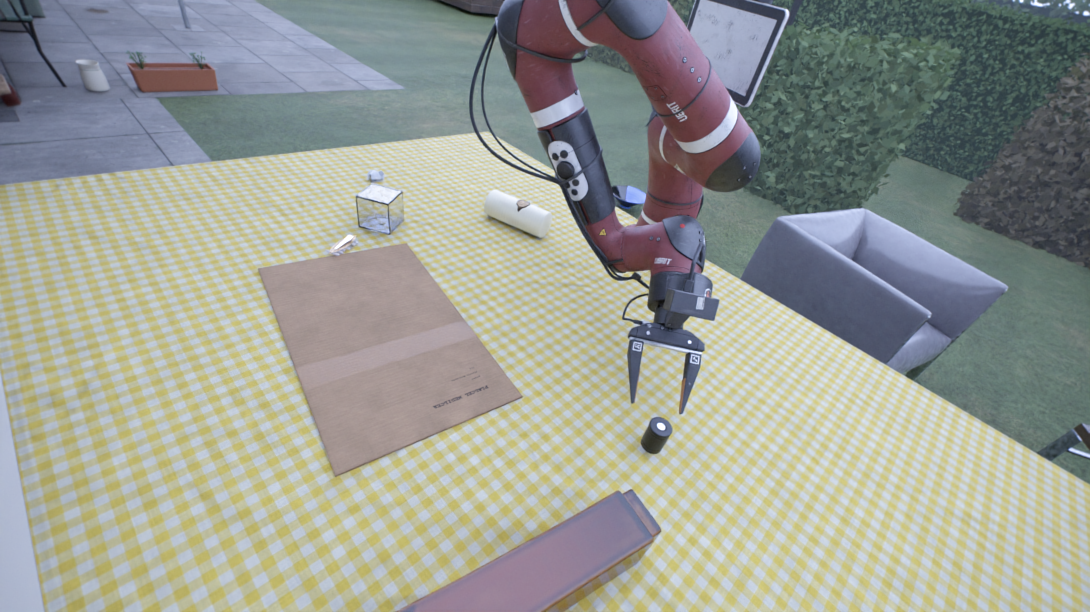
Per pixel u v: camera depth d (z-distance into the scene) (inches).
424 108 170.49
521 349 32.85
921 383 95.73
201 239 35.51
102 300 29.00
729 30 34.73
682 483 26.74
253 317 30.32
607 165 160.81
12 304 27.45
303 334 29.80
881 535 26.59
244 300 31.36
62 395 23.67
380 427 25.60
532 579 18.59
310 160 49.20
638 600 21.34
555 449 26.87
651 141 38.47
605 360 33.65
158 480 21.38
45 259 30.77
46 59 120.48
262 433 24.16
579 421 28.82
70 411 23.11
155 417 23.72
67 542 18.86
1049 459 68.71
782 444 30.59
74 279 29.90
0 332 25.83
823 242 71.50
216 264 33.63
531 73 26.85
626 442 28.25
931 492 29.84
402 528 21.81
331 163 49.60
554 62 26.24
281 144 124.74
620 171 158.67
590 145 29.53
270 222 39.00
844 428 32.93
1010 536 28.31
